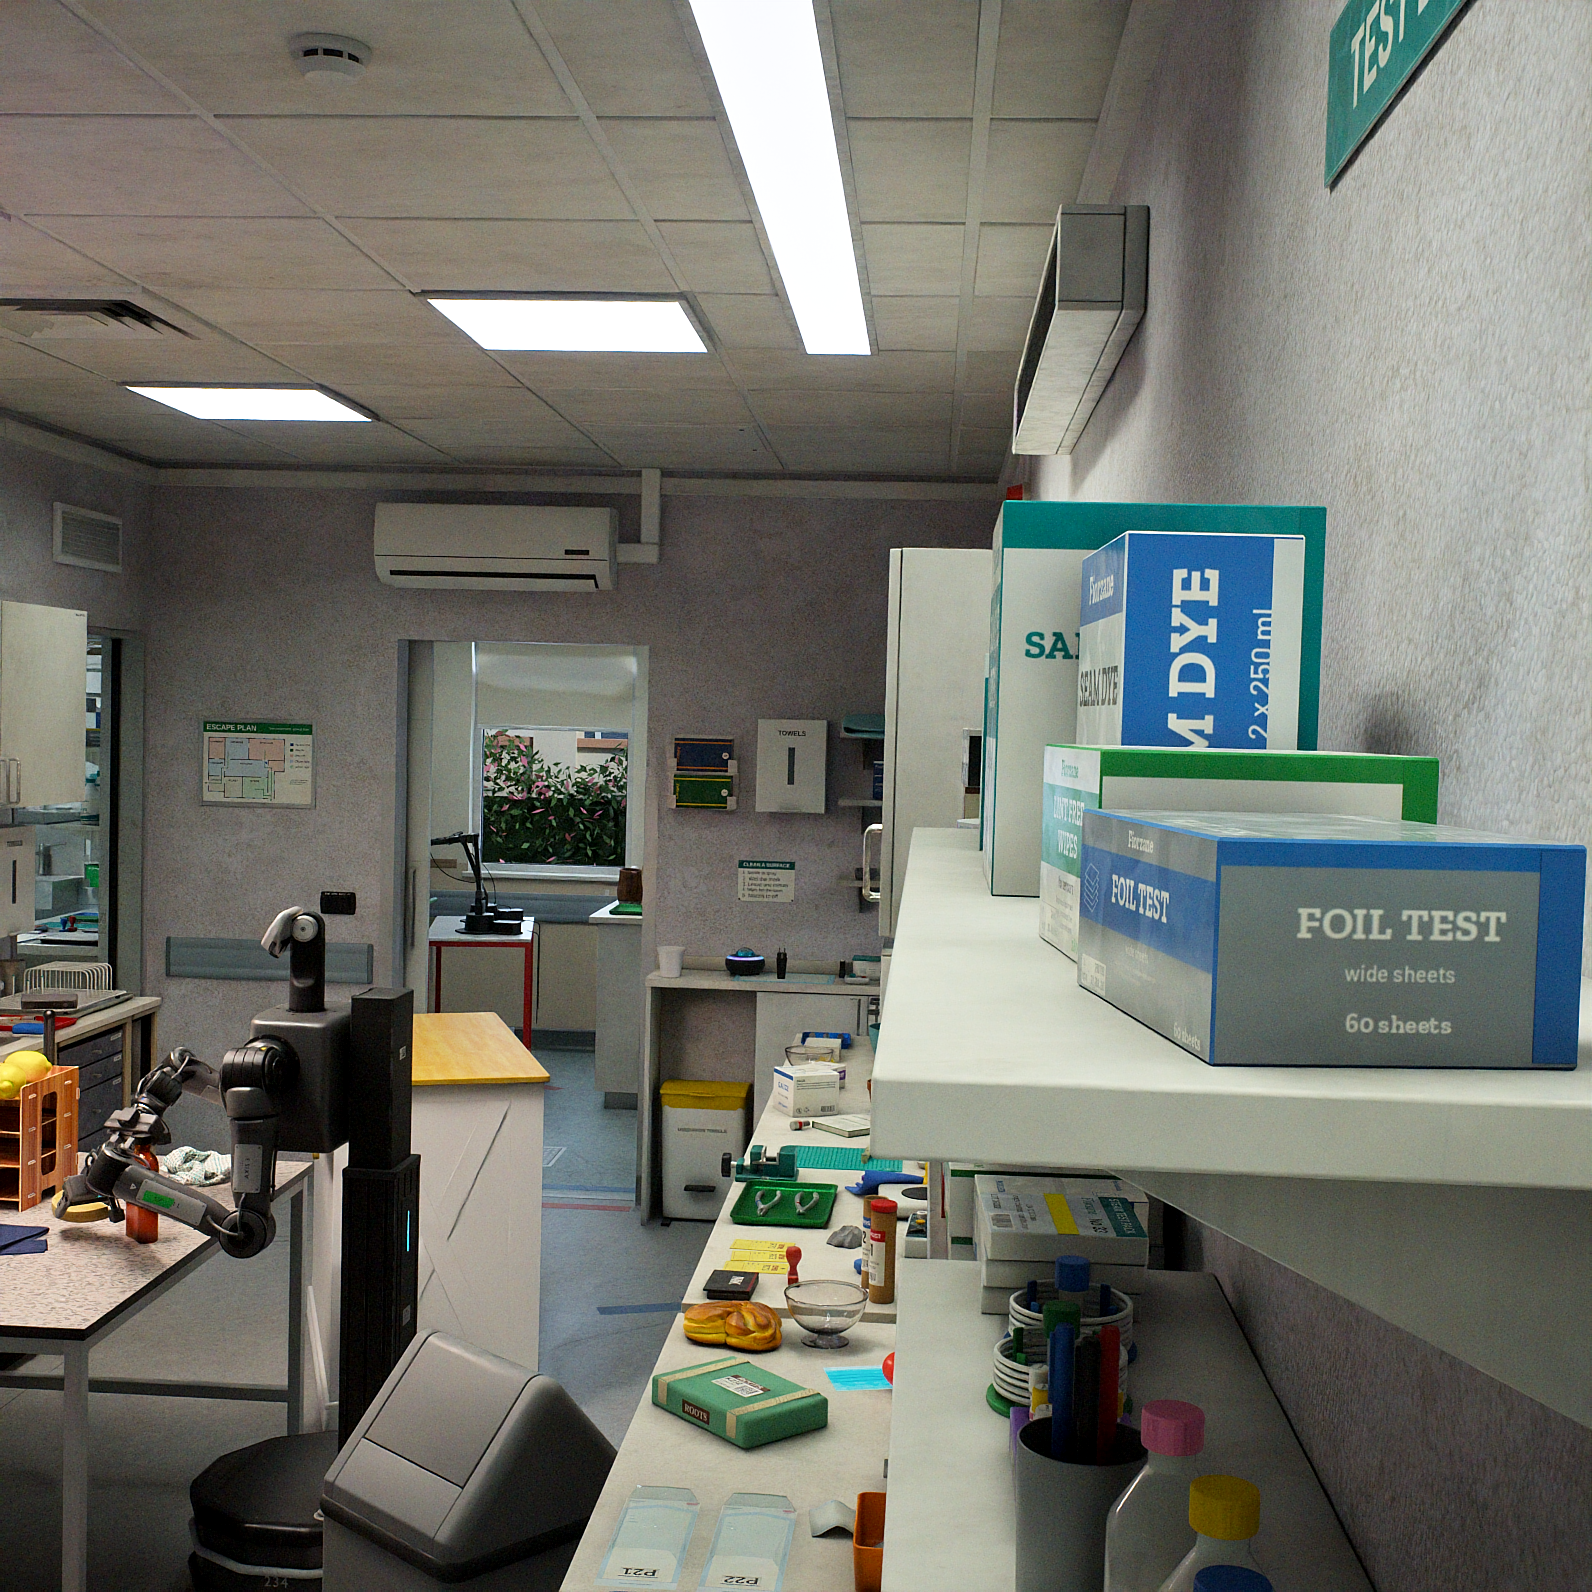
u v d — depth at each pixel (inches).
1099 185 111.77
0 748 213.80
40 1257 145.79
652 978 267.36
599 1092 362.94
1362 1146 18.29
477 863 335.98
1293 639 31.33
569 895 406.57
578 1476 112.78
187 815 283.31
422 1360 117.88
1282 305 54.84
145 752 281.07
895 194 128.52
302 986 151.11
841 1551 85.11
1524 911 19.67
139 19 99.36
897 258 146.35
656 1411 101.56
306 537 280.18
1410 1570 36.74
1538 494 30.93
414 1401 115.79
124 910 281.39
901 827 118.87
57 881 401.98
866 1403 103.60
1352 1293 21.76
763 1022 266.73
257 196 133.50
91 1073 219.55
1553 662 29.92
